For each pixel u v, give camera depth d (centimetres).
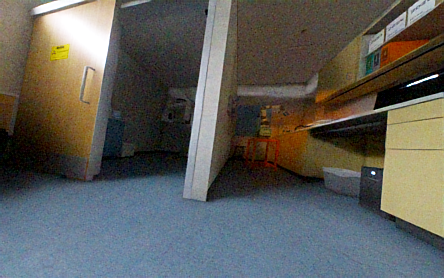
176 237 44.3
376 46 103.6
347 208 78.6
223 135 122.5
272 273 34.1
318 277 34.0
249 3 128.5
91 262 33.4
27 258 33.2
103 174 110.5
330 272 35.6
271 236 48.4
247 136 286.5
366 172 80.1
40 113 106.8
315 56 193.1
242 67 233.4
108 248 37.9
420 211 50.0
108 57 94.2
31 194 66.6
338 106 170.3
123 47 204.8
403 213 54.7
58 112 101.3
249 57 206.0
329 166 131.7
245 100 295.1
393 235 54.8
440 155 46.7
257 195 88.9
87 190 76.4
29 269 30.6
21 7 112.7
